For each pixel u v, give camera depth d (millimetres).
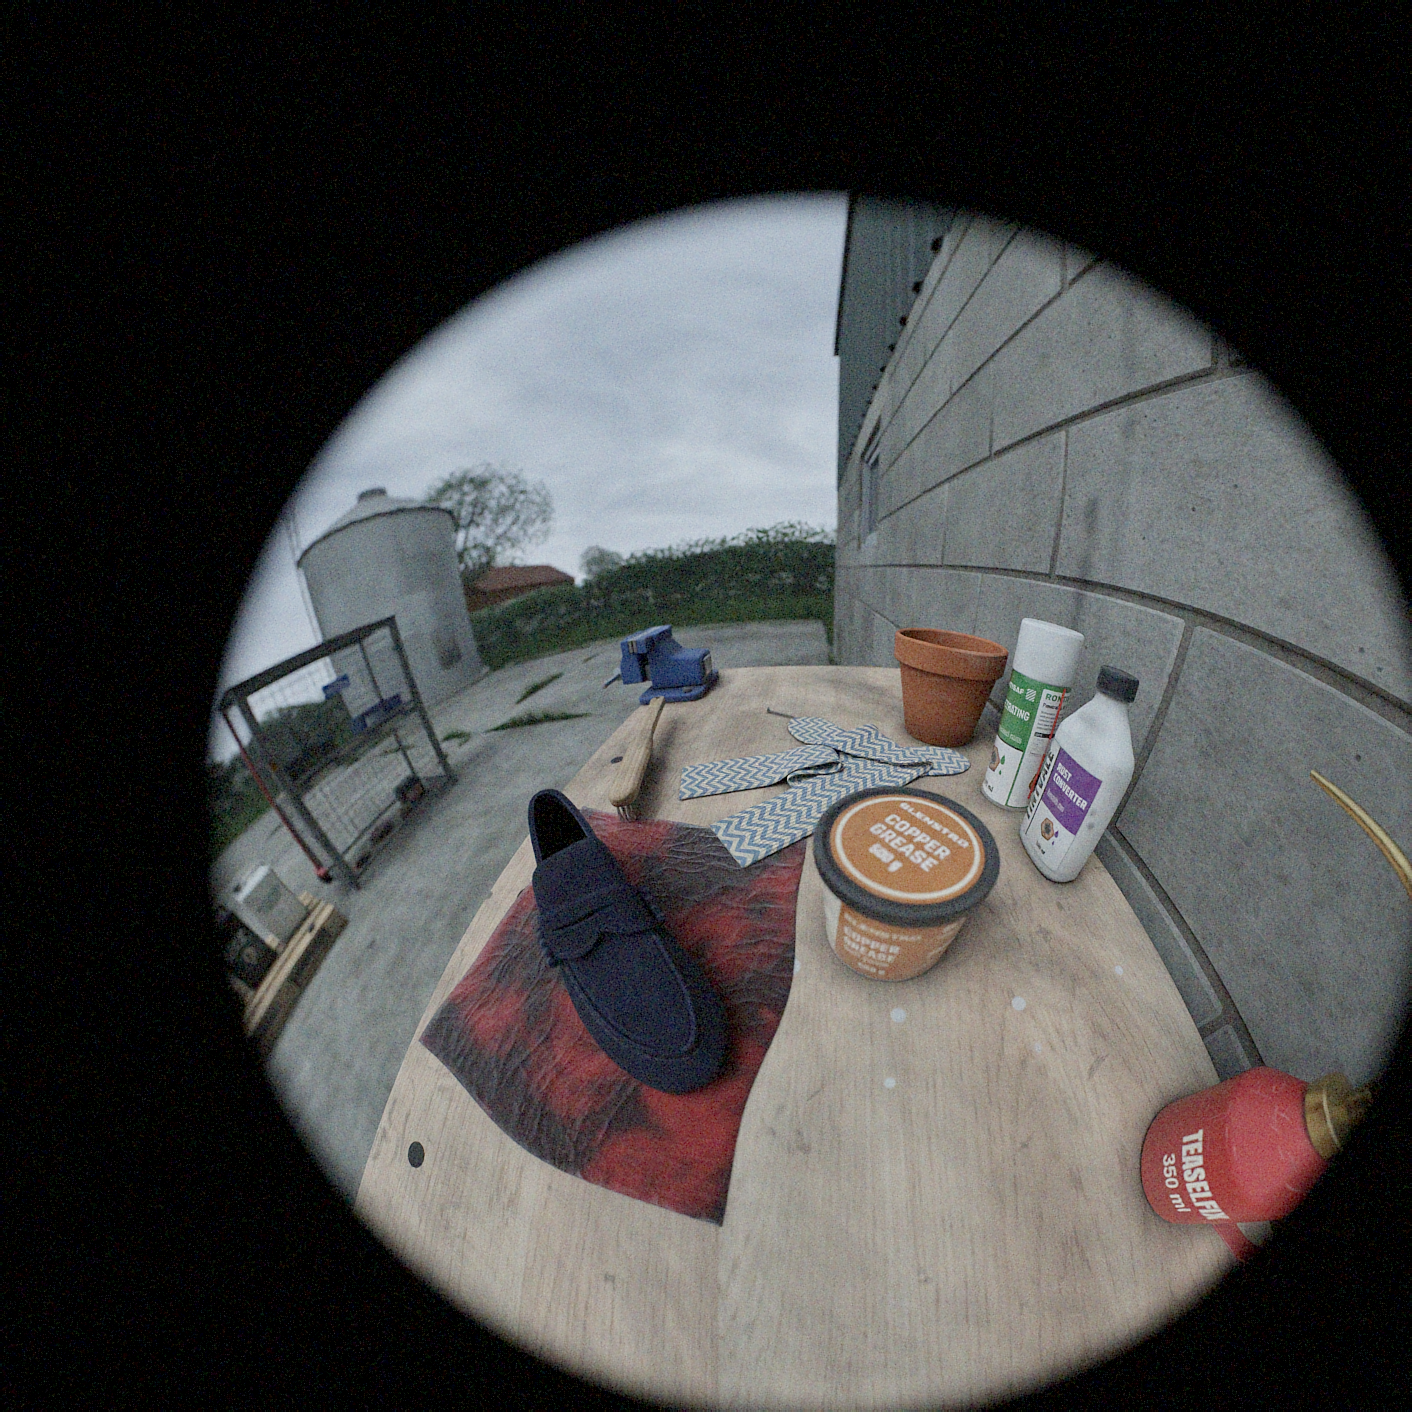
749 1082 160
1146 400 99
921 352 443
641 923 184
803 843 318
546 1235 62
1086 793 225
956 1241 84
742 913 256
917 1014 196
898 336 529
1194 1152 62
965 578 588
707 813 350
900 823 207
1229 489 82
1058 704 282
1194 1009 160
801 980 216
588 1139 115
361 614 2251
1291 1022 74
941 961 225
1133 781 266
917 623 931
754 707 571
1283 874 106
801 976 218
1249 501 72
